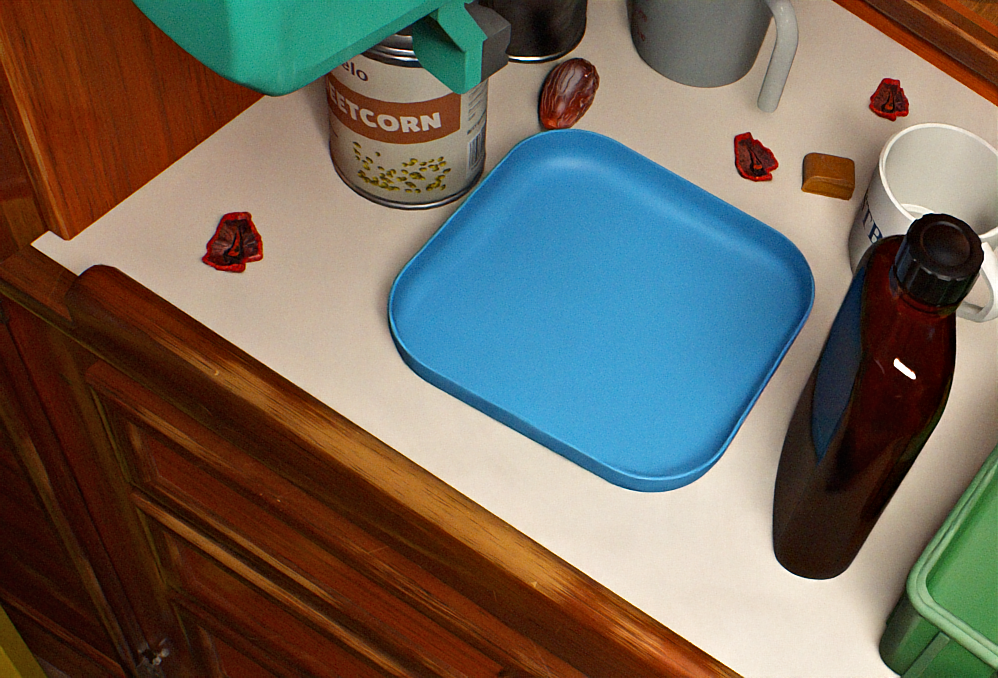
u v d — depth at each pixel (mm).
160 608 1081
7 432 862
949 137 742
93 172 622
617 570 637
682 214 748
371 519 613
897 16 844
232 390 586
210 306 640
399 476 586
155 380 617
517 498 640
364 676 820
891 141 717
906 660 633
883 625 665
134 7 585
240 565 765
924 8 834
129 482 743
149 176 660
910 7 835
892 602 673
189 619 890
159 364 601
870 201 720
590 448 662
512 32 753
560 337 689
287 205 680
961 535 696
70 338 689
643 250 731
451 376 659
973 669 603
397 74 620
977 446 737
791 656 642
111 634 1133
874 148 825
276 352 639
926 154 753
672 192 744
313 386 636
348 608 729
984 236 704
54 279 623
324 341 649
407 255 687
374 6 267
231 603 844
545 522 638
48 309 618
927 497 710
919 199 785
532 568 584
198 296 641
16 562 1139
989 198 756
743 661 634
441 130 660
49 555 1068
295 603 764
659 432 679
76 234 636
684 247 741
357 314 662
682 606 638
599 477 658
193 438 662
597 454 662
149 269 640
